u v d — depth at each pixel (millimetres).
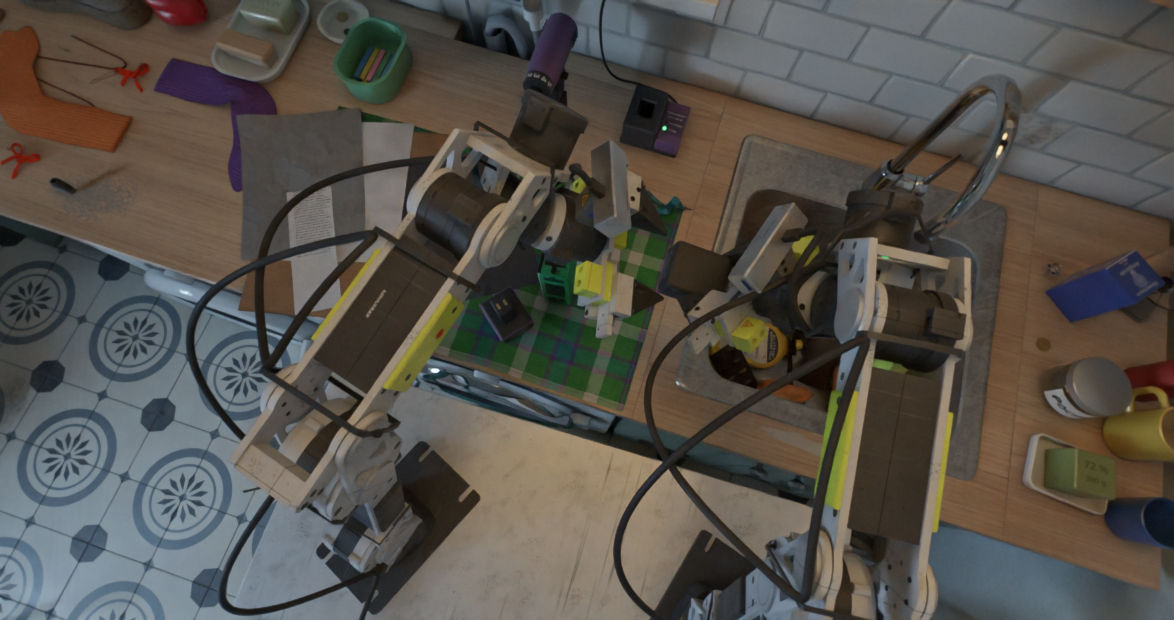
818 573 364
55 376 1756
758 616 497
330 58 1043
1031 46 763
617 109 1024
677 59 991
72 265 1860
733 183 982
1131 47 721
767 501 806
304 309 395
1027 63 787
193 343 483
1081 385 825
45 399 1736
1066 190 996
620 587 770
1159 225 980
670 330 908
